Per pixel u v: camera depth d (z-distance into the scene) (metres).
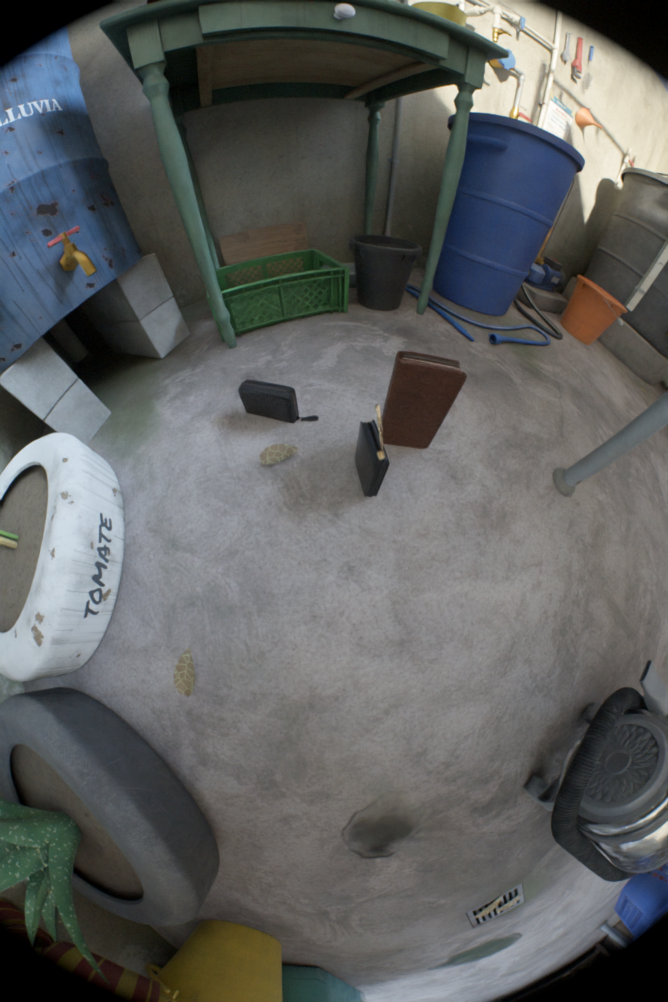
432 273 0.511
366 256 0.488
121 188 0.248
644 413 0.187
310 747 0.257
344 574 0.362
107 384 0.585
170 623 0.331
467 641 0.312
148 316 0.479
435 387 0.303
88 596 0.257
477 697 0.274
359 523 0.392
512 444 0.448
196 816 0.160
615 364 0.670
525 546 0.364
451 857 0.128
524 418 0.479
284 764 0.244
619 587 0.308
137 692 0.278
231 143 0.258
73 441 0.319
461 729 0.254
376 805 0.206
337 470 0.429
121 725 0.220
